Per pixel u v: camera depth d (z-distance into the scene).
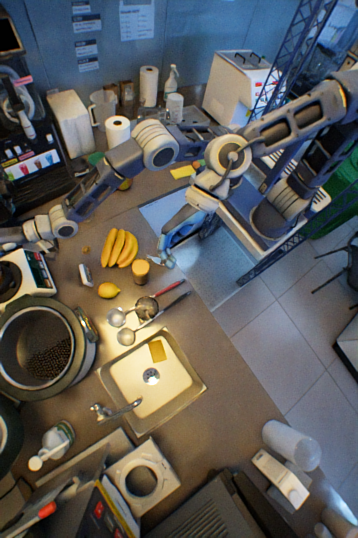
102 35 0.991
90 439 0.675
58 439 0.563
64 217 0.547
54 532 0.312
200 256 1.827
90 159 1.042
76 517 0.328
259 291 1.986
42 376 0.638
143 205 1.097
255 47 1.557
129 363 0.965
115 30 1.002
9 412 0.473
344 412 1.656
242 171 0.345
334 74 0.294
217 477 0.598
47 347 0.685
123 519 0.408
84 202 0.527
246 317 1.875
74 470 0.551
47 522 0.356
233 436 0.743
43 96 1.087
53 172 1.009
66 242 0.941
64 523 0.326
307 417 1.608
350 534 0.542
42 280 0.759
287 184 0.631
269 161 0.929
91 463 0.538
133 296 0.898
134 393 0.918
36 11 0.767
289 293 2.024
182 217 0.394
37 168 0.954
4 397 0.514
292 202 0.630
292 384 1.701
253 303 1.933
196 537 0.431
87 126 1.006
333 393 1.711
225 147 0.325
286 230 0.758
